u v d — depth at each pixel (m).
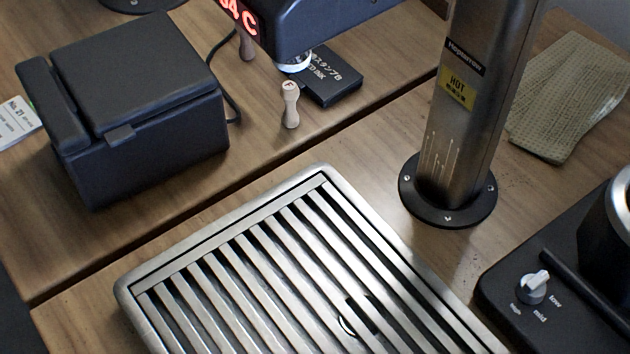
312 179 0.644
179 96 0.599
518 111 0.740
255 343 0.571
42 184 0.676
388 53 0.797
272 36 0.308
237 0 0.317
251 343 0.544
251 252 0.595
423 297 0.571
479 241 0.642
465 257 0.631
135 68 0.614
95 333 0.581
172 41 0.637
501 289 0.578
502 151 0.709
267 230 0.639
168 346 0.542
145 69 0.614
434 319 0.586
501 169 0.694
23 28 0.817
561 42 0.808
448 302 0.566
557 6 0.854
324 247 0.629
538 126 0.722
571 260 0.596
